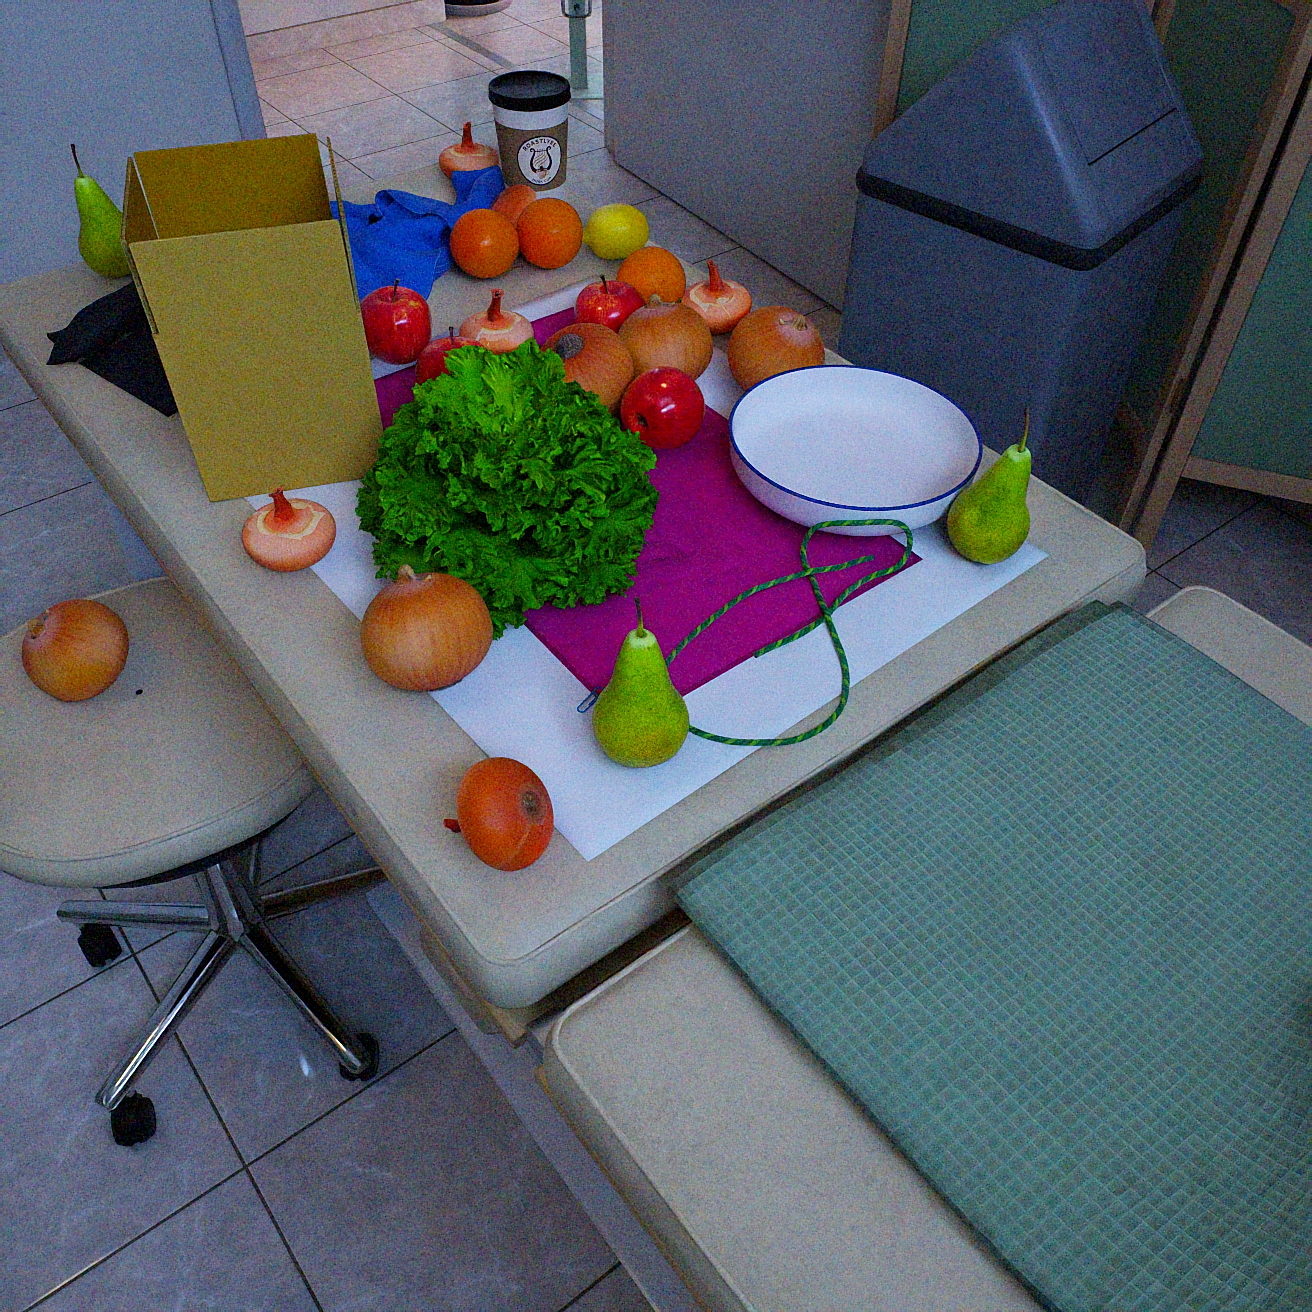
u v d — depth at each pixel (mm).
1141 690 855
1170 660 877
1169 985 691
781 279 2742
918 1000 680
